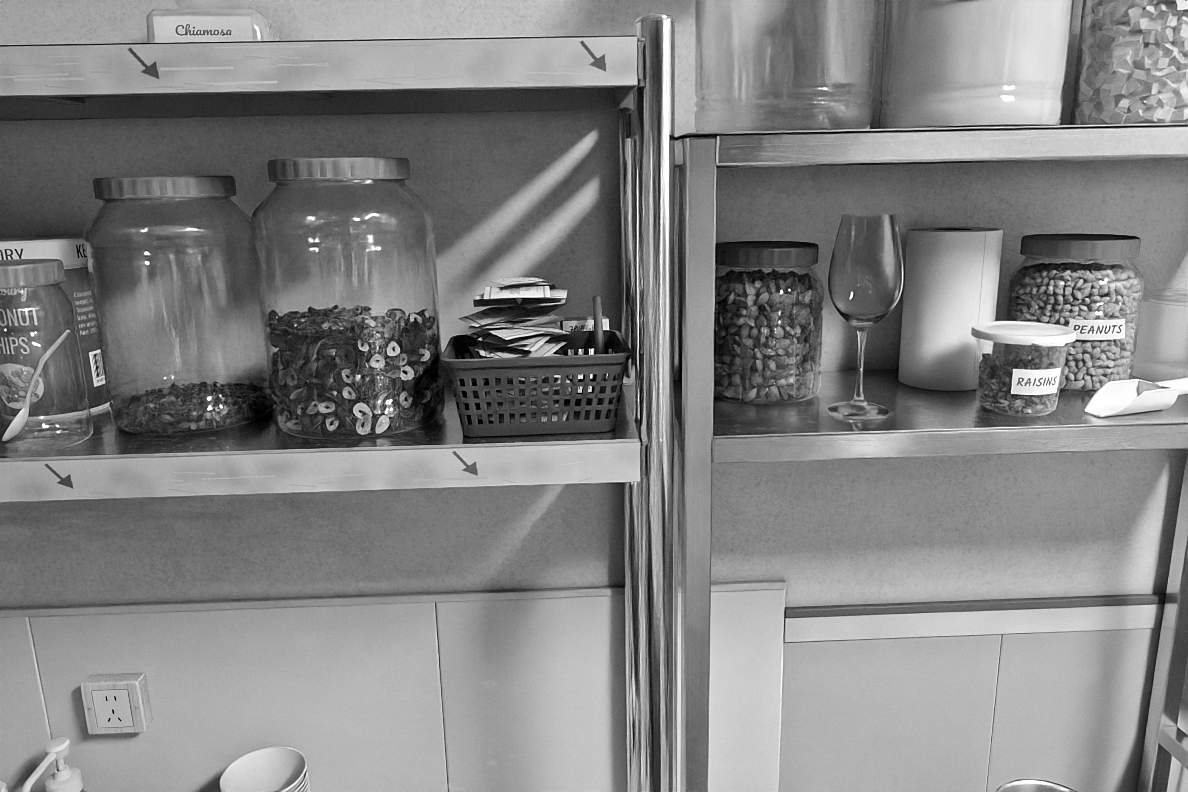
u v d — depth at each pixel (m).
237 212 1.090
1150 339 1.224
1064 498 1.328
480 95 1.142
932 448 0.961
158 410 1.025
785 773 1.416
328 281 1.209
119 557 1.292
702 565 0.983
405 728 1.369
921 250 1.106
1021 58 0.908
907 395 1.103
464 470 0.946
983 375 1.018
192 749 1.364
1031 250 1.108
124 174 1.165
